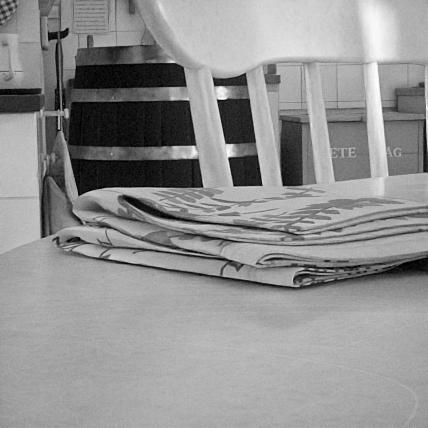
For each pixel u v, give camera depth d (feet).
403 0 3.664
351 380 0.919
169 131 12.246
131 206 1.566
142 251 1.547
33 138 7.273
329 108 16.839
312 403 0.855
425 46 3.706
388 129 15.311
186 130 12.266
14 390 0.909
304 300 1.265
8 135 7.252
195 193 1.742
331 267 1.390
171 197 1.693
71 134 12.953
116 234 1.566
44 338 1.097
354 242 1.442
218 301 1.269
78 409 0.851
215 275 1.429
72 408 0.854
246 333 1.102
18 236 7.320
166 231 1.504
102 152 12.451
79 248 1.631
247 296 1.296
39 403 0.869
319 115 3.340
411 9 3.684
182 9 2.753
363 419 0.811
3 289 1.373
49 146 16.404
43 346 1.063
